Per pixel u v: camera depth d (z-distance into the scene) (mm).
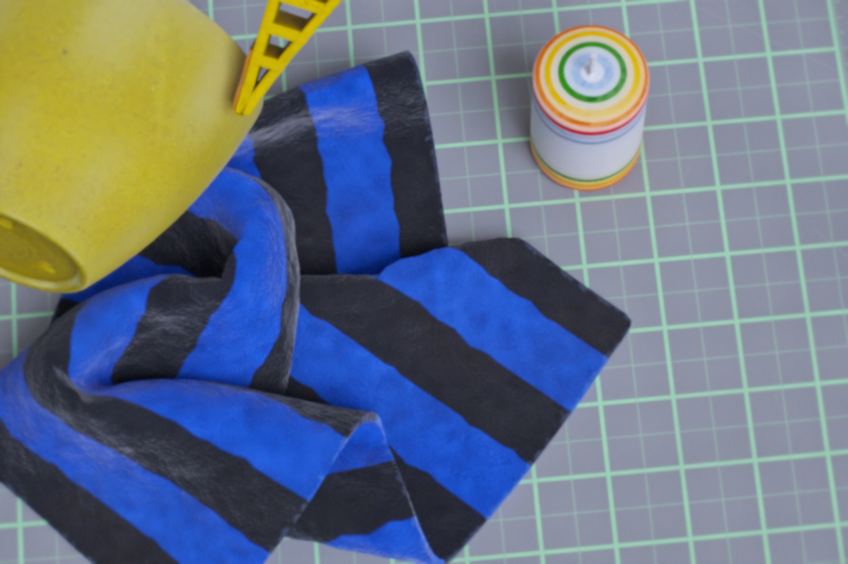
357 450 813
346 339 825
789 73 870
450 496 814
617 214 852
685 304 839
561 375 828
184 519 804
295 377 828
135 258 838
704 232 849
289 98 828
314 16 647
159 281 796
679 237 848
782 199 852
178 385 795
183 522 805
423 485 816
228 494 795
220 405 791
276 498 793
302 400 804
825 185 854
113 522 810
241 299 794
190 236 826
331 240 848
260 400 796
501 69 873
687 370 831
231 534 800
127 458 797
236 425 789
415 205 852
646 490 816
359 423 799
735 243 847
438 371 829
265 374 813
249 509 795
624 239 849
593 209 853
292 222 824
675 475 818
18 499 821
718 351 833
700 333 835
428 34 879
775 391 827
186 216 823
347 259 845
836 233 847
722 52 873
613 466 819
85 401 783
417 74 833
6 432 811
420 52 877
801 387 827
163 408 787
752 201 852
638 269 844
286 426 791
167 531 807
